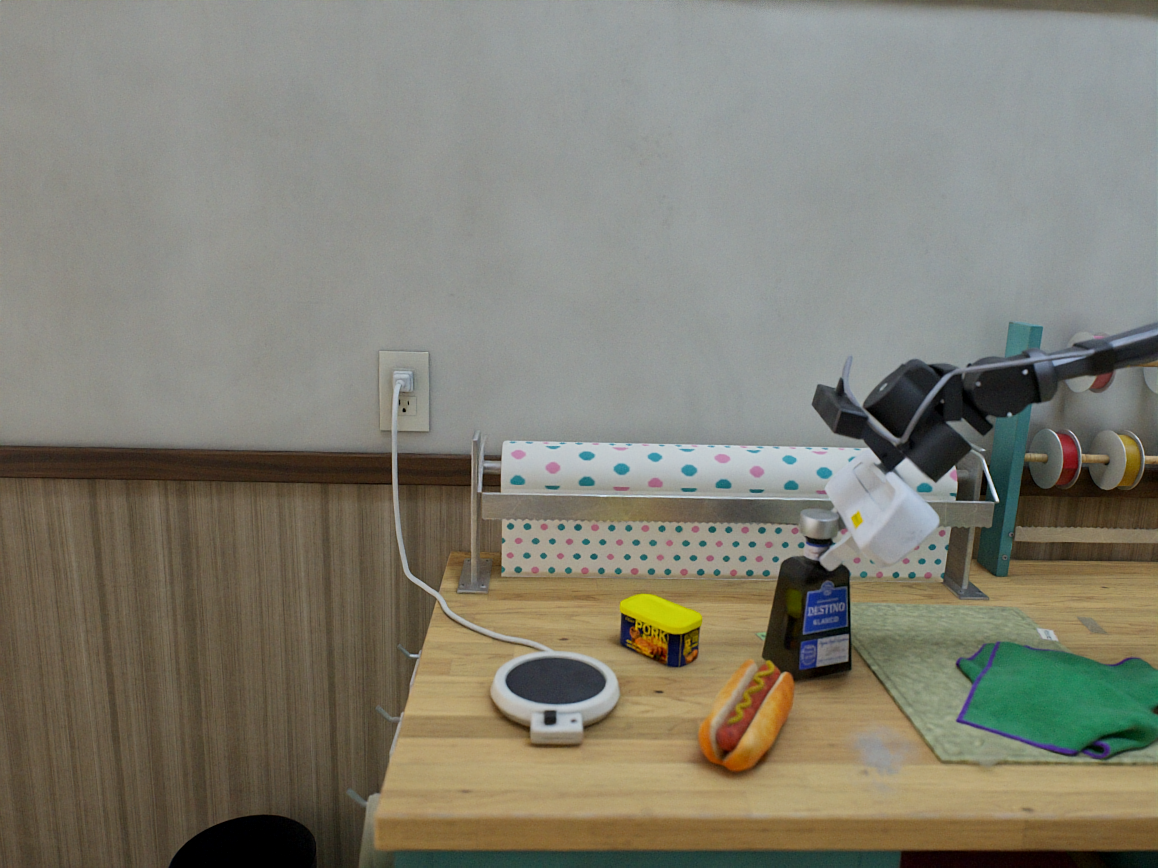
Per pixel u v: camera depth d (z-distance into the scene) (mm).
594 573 1201
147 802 1413
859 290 1282
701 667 1000
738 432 1322
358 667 1376
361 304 1259
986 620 1138
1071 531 1284
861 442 1332
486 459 1299
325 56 1186
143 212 1220
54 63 1175
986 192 1259
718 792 778
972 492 1215
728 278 1271
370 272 1250
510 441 1202
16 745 1382
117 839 1425
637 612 1019
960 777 811
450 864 765
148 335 1257
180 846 1432
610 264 1261
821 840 757
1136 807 775
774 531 1195
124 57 1177
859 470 1017
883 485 933
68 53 1173
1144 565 1361
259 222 1229
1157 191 1268
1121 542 1291
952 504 1131
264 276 1245
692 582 1241
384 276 1252
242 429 1291
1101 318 1305
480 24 1185
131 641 1352
